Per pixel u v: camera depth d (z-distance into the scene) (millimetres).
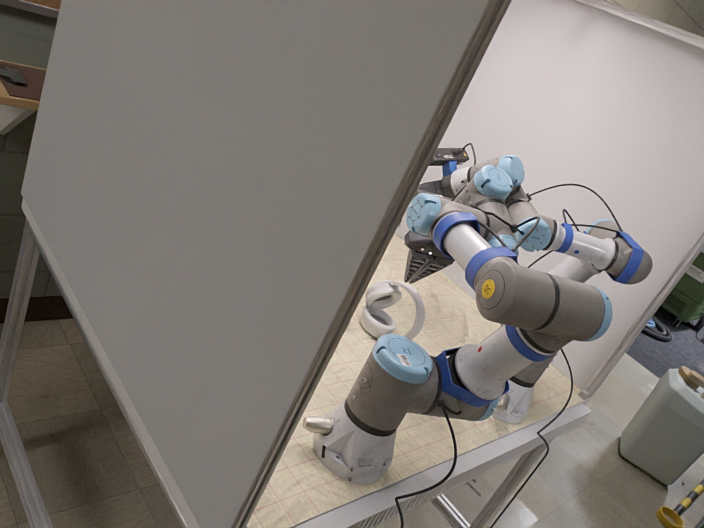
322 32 556
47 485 1488
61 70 1025
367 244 515
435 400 857
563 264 1241
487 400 857
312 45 565
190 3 723
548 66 1528
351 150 529
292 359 585
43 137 1087
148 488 1603
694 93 1289
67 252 1002
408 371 814
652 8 3232
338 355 1152
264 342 617
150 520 1524
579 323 727
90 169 934
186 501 728
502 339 808
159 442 776
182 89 735
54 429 1640
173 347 749
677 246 1314
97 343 929
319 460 886
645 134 1361
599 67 1435
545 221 1079
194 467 715
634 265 1100
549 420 1277
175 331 746
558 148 1509
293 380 584
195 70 714
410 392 833
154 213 785
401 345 860
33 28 1480
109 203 884
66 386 1789
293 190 585
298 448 890
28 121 1601
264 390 617
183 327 732
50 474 1517
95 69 922
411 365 823
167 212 760
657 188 1343
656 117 1344
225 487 668
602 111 1431
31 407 1670
